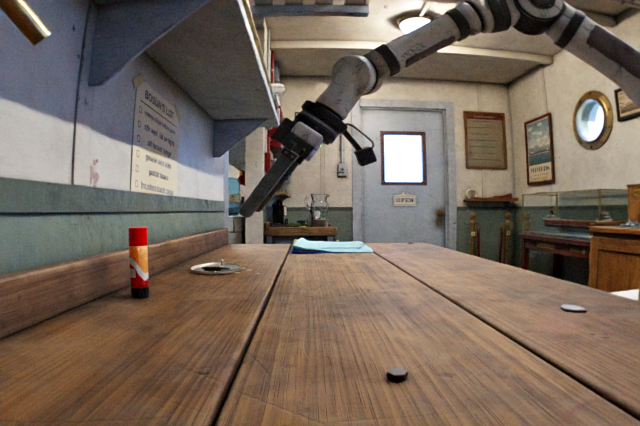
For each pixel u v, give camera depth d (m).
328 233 2.355
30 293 0.291
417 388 0.204
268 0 1.102
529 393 0.184
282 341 0.293
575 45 0.464
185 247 0.753
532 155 3.058
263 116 1.042
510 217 3.225
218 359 0.250
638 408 0.147
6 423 0.142
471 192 3.422
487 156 3.414
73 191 0.391
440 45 0.506
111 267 0.447
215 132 1.064
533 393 0.184
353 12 1.133
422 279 0.551
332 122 0.518
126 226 0.536
